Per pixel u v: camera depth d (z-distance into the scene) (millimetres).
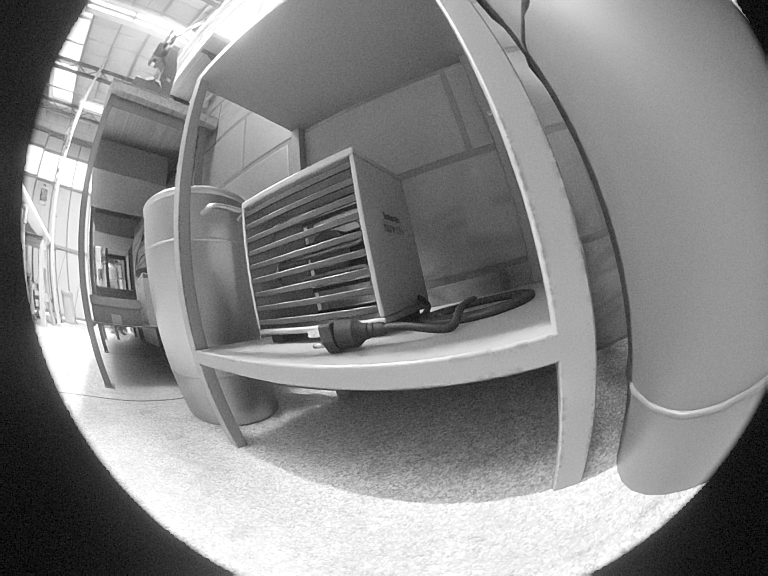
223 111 857
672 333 69
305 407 452
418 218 535
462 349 162
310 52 415
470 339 183
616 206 117
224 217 432
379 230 322
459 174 518
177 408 289
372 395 508
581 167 440
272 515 85
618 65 75
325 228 314
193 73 914
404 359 169
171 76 626
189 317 269
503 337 163
